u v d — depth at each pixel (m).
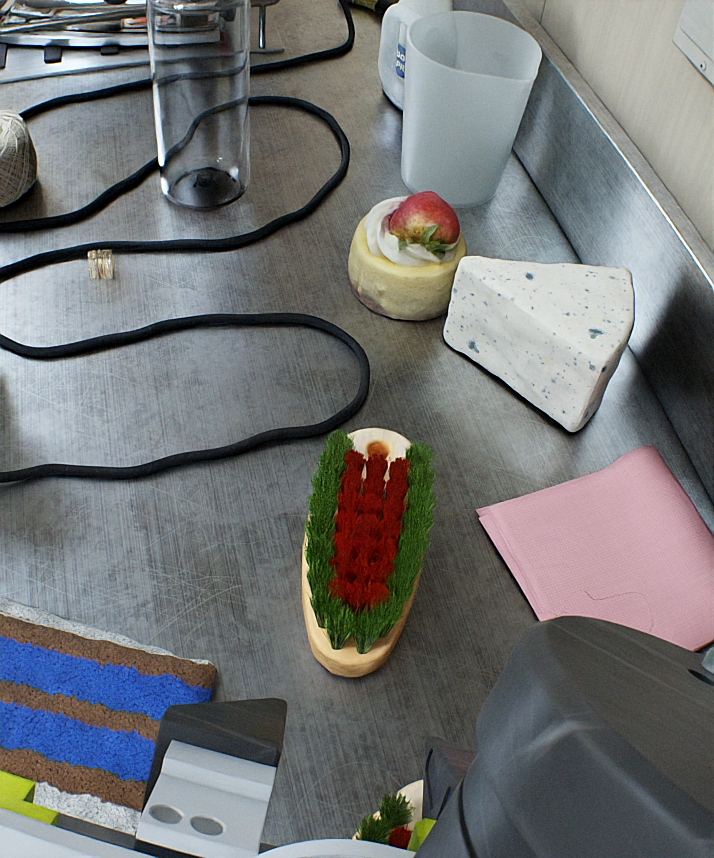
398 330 0.565
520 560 0.465
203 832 0.153
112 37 0.739
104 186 0.632
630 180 0.535
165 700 0.393
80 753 0.375
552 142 0.630
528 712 0.052
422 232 0.538
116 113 0.691
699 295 0.485
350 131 0.696
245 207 0.627
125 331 0.547
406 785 0.394
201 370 0.532
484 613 0.451
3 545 0.450
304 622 0.440
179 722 0.177
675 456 0.523
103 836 0.163
